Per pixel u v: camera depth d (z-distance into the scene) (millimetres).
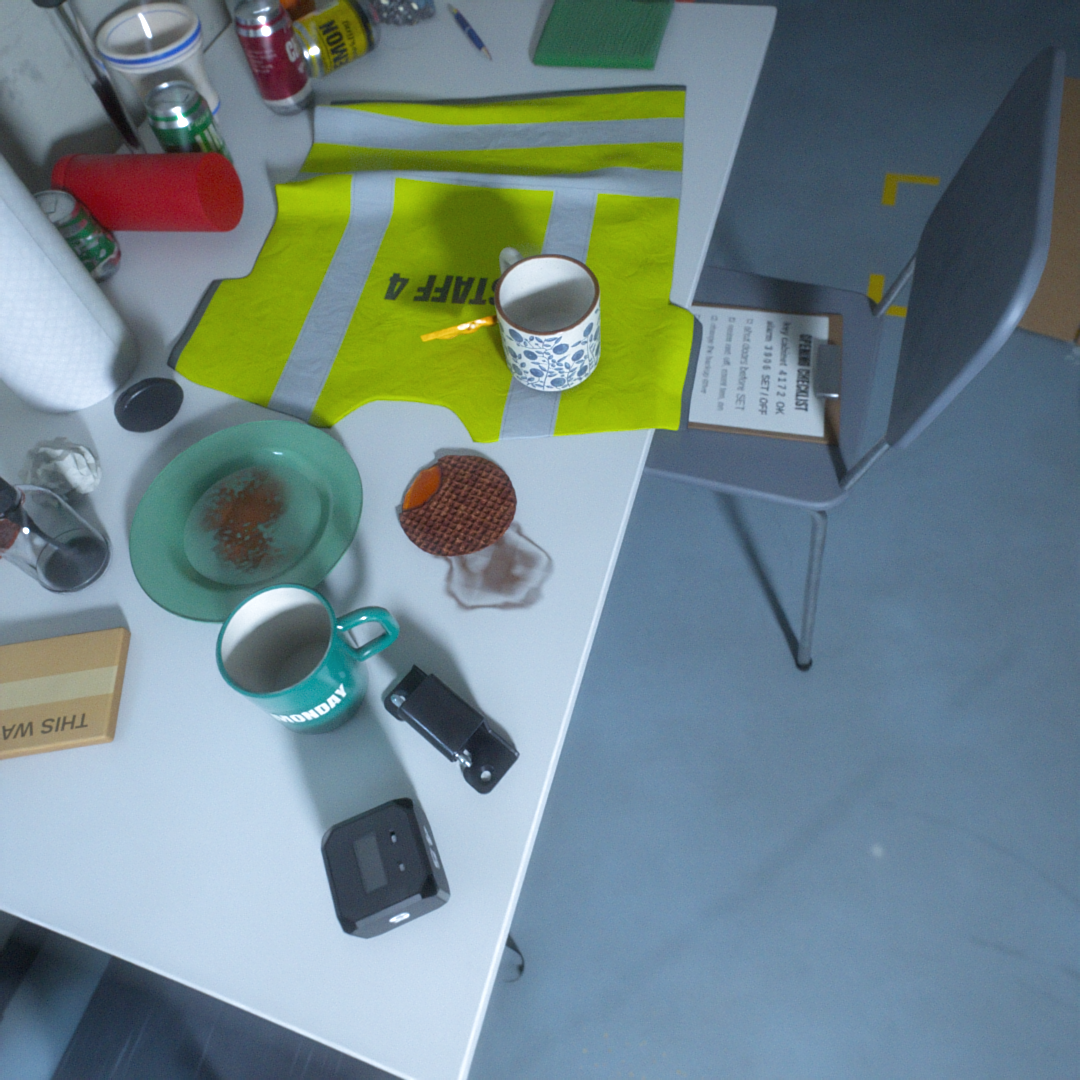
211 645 617
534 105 943
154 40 962
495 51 1031
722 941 1108
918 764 1205
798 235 1840
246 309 815
